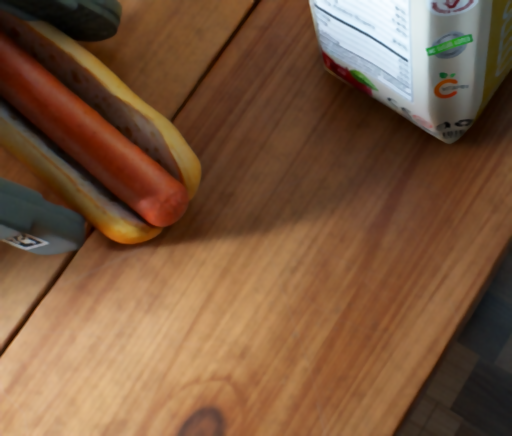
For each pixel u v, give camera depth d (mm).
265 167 504
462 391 1223
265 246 491
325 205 498
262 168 503
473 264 489
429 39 409
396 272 488
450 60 428
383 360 475
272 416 467
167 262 489
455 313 482
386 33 426
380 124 511
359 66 470
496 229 495
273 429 465
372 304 483
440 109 467
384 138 509
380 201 499
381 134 509
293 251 491
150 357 475
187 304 483
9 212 435
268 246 491
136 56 521
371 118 512
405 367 474
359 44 450
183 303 483
